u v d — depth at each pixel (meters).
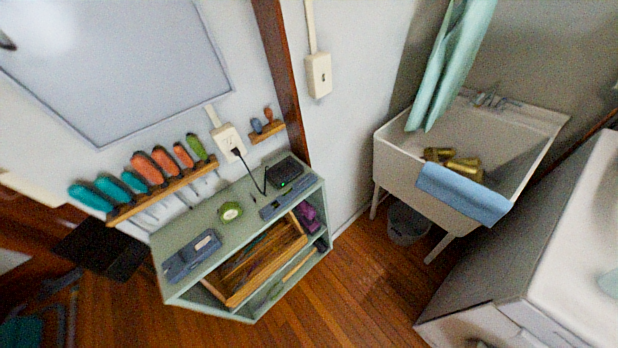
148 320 1.322
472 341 0.669
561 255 0.448
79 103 0.340
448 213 0.887
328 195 1.110
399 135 1.171
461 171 1.052
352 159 1.073
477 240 1.197
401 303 1.224
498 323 0.530
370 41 0.699
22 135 0.379
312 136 0.761
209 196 0.728
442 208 0.897
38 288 1.538
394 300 1.238
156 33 0.356
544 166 1.003
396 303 1.227
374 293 1.274
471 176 1.038
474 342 0.654
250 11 0.514
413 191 0.981
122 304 1.407
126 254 0.919
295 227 0.934
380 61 0.794
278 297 1.068
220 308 0.740
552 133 0.844
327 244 1.205
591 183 0.553
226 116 0.615
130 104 0.383
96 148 0.379
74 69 0.318
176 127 0.541
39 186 0.429
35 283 1.511
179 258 0.556
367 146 1.109
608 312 0.378
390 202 1.695
